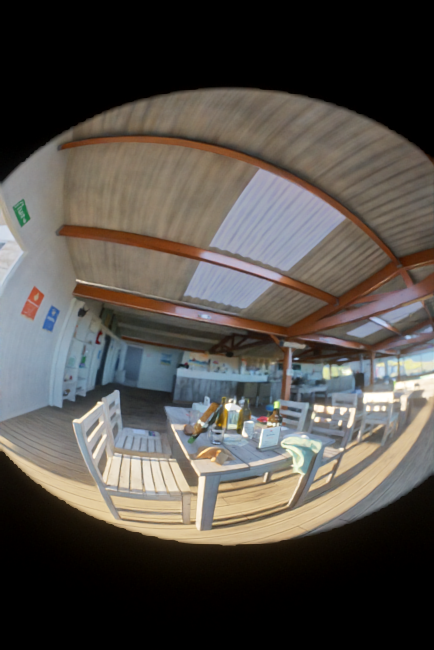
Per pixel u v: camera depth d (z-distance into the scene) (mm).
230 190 1124
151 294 2542
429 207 543
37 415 890
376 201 884
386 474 390
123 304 2366
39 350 1351
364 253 1651
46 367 1501
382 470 486
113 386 4712
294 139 515
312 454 528
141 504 304
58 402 1513
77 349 2427
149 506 306
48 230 950
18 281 811
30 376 1085
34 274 1038
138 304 2470
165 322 5168
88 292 2176
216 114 319
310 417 3170
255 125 425
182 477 512
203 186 1092
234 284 2332
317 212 1272
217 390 4829
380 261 1690
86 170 647
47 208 725
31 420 704
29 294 1043
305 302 2717
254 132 508
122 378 6002
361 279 2070
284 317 3169
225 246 1740
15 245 804
